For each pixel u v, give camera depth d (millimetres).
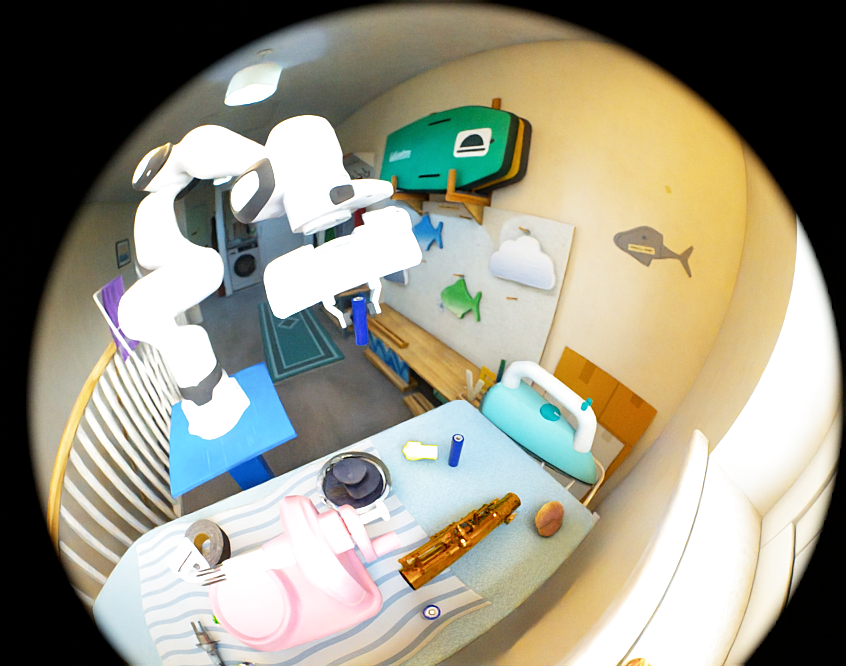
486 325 1355
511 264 1042
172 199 232
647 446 851
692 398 509
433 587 298
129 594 117
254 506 349
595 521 754
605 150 485
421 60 523
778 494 91
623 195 554
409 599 283
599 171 564
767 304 118
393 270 319
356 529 192
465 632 250
